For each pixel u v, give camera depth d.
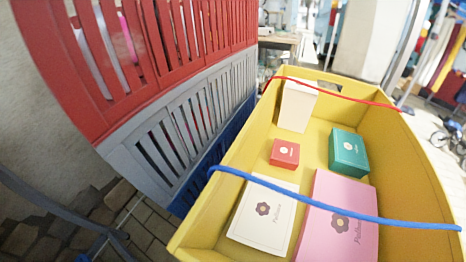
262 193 0.291
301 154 0.426
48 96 0.235
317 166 0.387
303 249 0.206
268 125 0.483
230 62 0.355
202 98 0.296
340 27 1.659
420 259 0.079
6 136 0.123
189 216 0.127
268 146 0.458
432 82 0.847
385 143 0.295
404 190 0.183
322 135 0.485
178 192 0.287
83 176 0.383
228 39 0.324
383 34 1.153
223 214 0.234
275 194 0.288
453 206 0.330
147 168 0.199
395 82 0.367
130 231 0.511
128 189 0.602
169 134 0.232
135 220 0.558
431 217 0.098
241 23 0.353
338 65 1.721
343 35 1.438
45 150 0.244
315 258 0.189
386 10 0.959
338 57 1.653
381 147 0.309
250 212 0.261
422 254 0.081
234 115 0.487
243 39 0.399
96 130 0.113
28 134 0.188
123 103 0.141
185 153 0.289
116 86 0.127
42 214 0.215
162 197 0.238
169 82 0.201
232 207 0.293
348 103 0.462
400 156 0.224
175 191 0.282
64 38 0.063
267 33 0.871
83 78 0.091
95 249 0.319
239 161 0.234
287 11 3.673
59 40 0.058
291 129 0.508
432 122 1.037
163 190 0.239
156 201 0.224
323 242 0.209
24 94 0.163
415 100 1.498
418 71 0.818
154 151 0.207
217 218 0.204
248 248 0.242
